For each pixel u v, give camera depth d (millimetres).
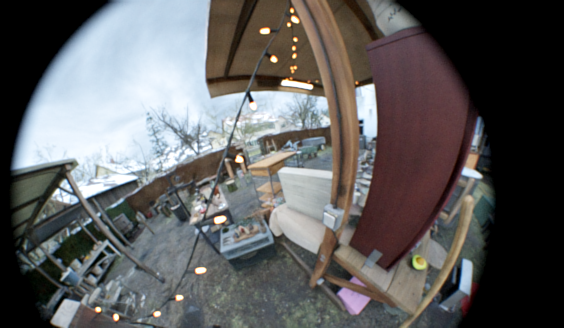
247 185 3911
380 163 192
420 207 108
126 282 1163
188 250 1794
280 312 718
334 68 119
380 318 296
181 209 2848
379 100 116
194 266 1442
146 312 733
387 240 218
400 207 165
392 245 200
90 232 1440
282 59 544
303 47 391
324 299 682
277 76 817
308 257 1139
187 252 1751
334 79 138
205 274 1287
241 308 829
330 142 6648
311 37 93
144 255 1879
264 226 1112
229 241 1156
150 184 4140
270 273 1122
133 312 681
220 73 614
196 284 1157
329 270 903
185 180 4931
